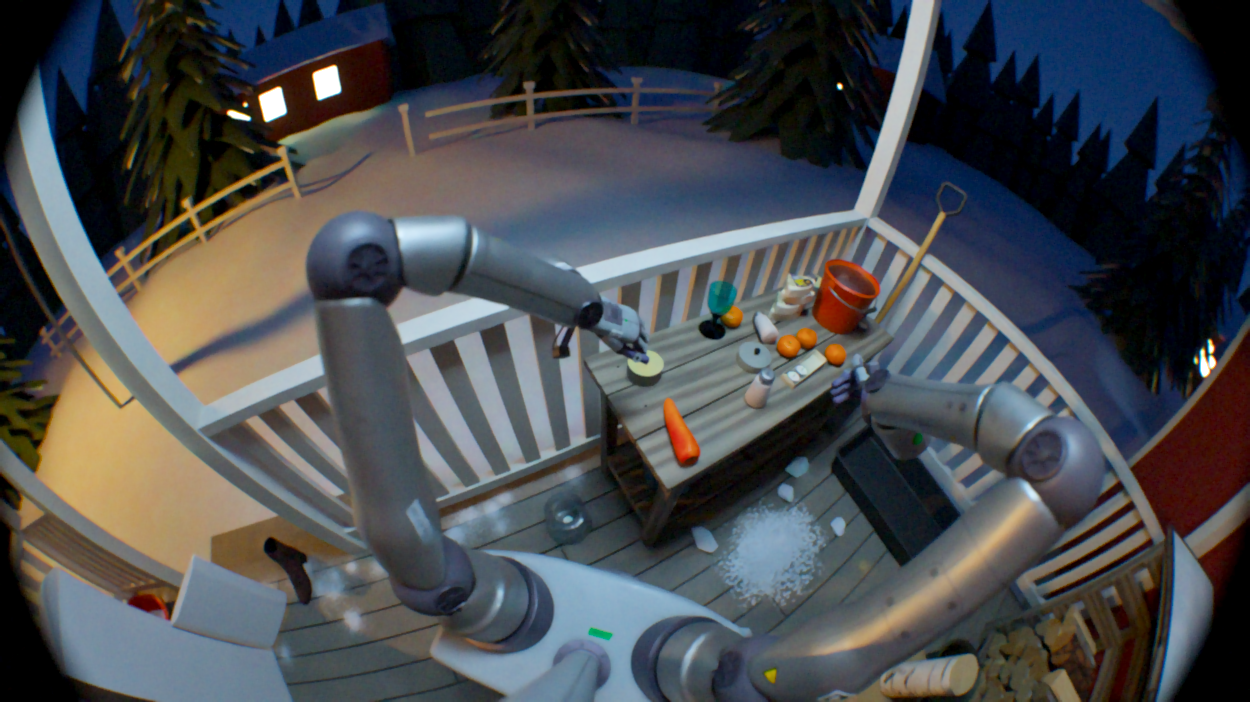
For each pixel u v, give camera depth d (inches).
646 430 32.48
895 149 43.25
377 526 10.69
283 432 25.50
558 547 49.47
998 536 5.85
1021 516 5.42
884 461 59.61
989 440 8.11
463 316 29.63
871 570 45.49
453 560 13.90
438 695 30.86
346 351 9.32
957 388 10.91
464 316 29.63
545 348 37.76
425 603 12.15
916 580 7.66
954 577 6.51
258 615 26.18
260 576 34.75
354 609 36.89
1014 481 6.17
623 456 51.92
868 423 19.85
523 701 4.21
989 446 8.07
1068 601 16.97
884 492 54.92
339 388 9.55
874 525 50.19
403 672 32.07
